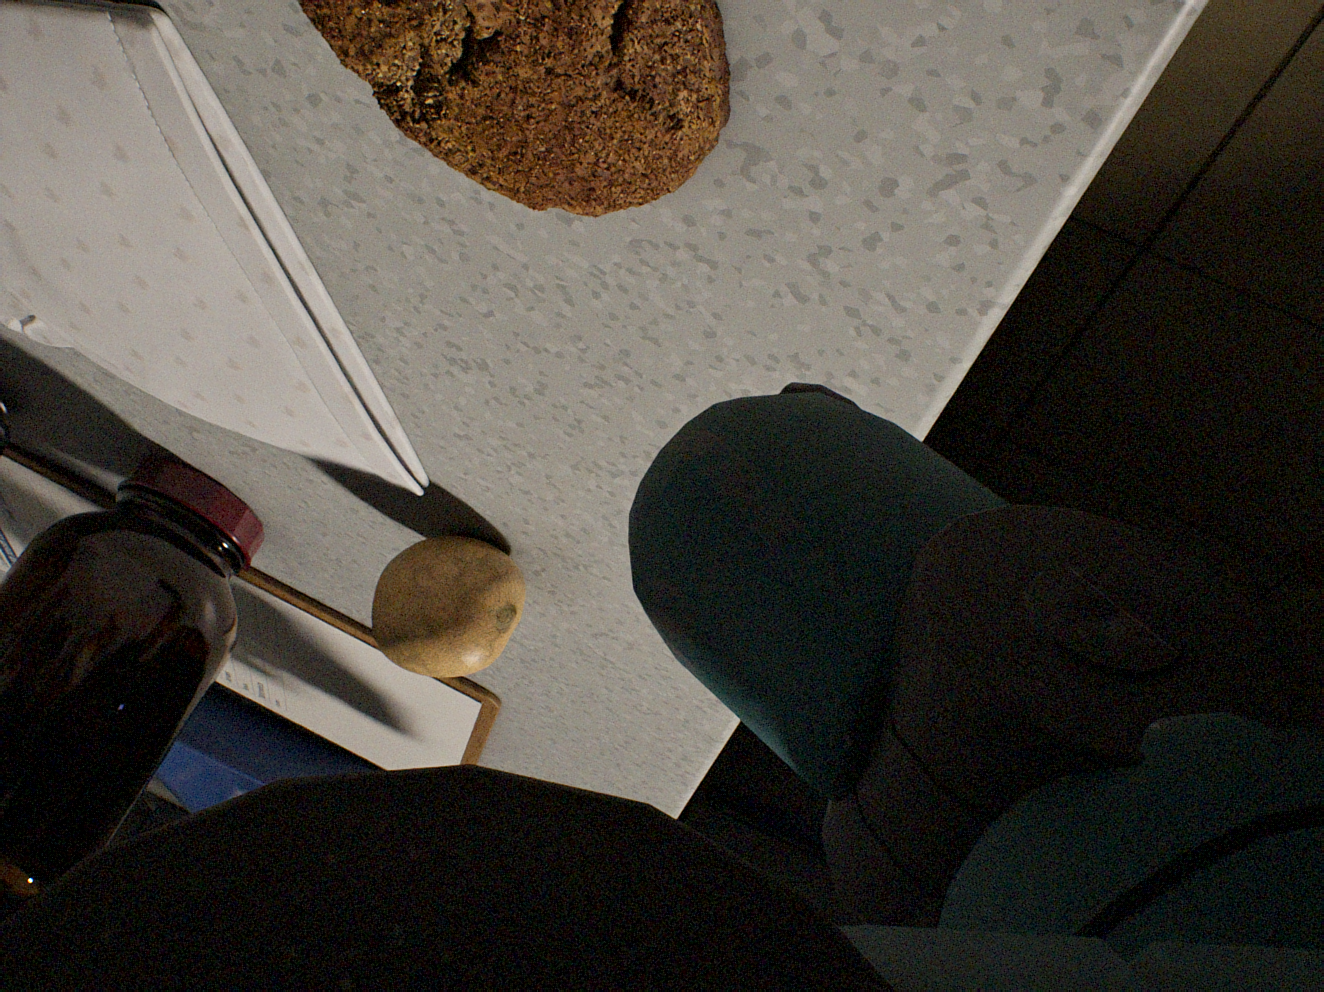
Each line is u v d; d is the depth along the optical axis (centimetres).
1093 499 185.4
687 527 12.5
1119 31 19.6
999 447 184.7
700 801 233.3
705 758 54.3
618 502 38.9
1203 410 161.7
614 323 31.4
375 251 33.2
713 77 23.0
